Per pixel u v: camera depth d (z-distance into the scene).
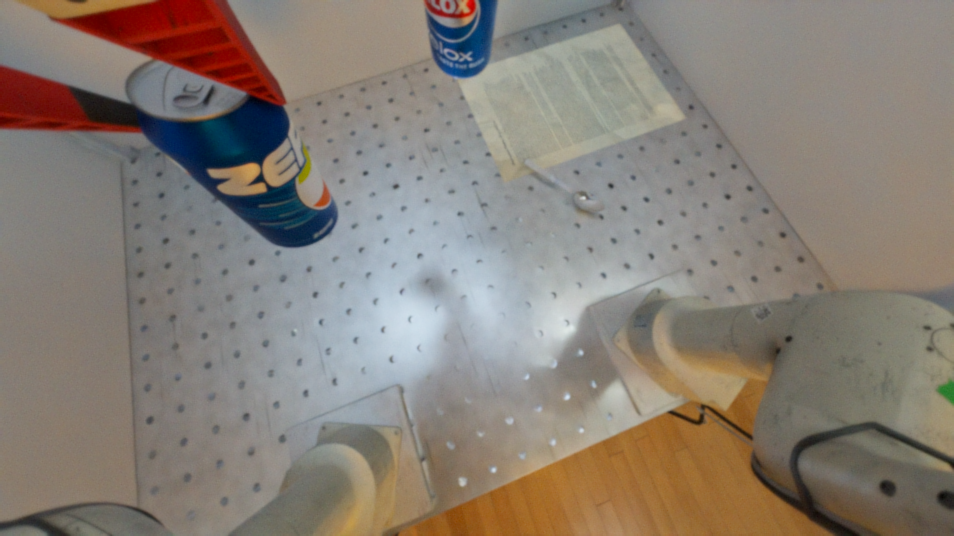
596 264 0.485
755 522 1.022
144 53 0.078
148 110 0.118
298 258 0.496
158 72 0.127
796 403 0.186
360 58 0.557
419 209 0.518
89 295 0.435
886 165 0.371
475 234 0.503
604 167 0.535
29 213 0.405
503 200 0.520
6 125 0.099
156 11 0.070
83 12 0.060
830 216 0.443
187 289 0.484
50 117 0.102
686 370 0.356
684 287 0.459
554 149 0.547
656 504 1.040
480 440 0.418
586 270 0.483
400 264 0.491
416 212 0.516
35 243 0.400
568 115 0.567
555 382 0.437
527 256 0.491
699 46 0.534
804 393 0.186
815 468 0.142
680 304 0.378
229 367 0.450
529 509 1.043
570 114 0.567
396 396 0.423
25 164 0.420
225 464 0.414
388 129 0.565
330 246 0.501
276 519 0.236
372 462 0.343
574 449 0.413
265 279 0.487
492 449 0.414
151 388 0.443
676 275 0.465
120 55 0.427
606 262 0.486
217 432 0.430
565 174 0.532
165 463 0.416
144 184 0.540
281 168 0.155
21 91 0.096
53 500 0.335
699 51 0.537
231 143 0.130
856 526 0.118
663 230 0.500
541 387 0.435
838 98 0.389
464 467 0.409
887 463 0.117
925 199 0.351
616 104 0.572
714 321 0.300
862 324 0.185
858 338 0.182
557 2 0.599
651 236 0.497
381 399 0.422
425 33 0.559
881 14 0.333
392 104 0.581
